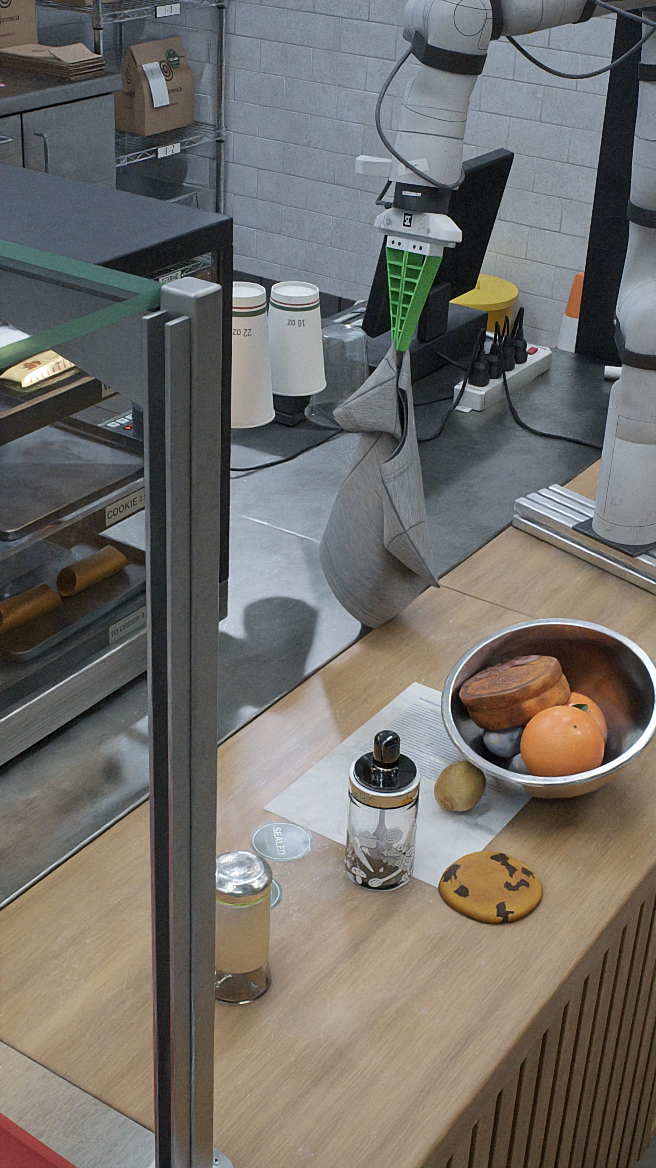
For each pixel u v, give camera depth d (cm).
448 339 264.3
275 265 524.7
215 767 96.4
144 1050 126.0
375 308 245.3
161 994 103.2
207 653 91.5
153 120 492.2
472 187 250.7
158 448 84.3
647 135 177.4
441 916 141.9
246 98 505.4
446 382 260.1
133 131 494.2
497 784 160.2
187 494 85.3
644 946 174.6
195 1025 104.8
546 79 444.9
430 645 184.3
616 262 267.4
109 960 135.0
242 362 185.5
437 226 161.5
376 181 489.8
